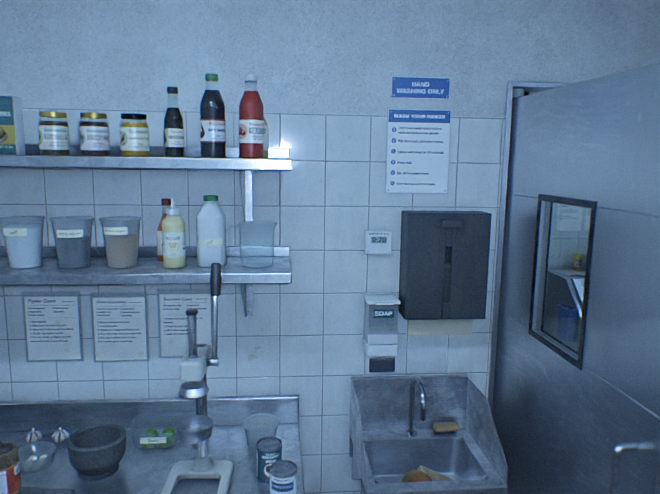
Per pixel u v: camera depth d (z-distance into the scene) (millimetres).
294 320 1907
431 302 1828
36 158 1483
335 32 1768
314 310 1907
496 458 1719
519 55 1831
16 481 1340
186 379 1432
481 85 1836
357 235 1879
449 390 1975
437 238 1795
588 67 1858
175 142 1605
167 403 1882
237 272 1592
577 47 1844
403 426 1981
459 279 1824
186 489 1544
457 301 1835
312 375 1944
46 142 1563
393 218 1881
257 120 1613
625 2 1835
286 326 1908
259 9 1737
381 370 1854
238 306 1881
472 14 1797
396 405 1966
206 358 1495
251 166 1536
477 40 1812
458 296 1833
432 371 1982
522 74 1842
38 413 1848
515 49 1827
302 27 1757
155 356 1883
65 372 1865
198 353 1492
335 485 2019
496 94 1845
